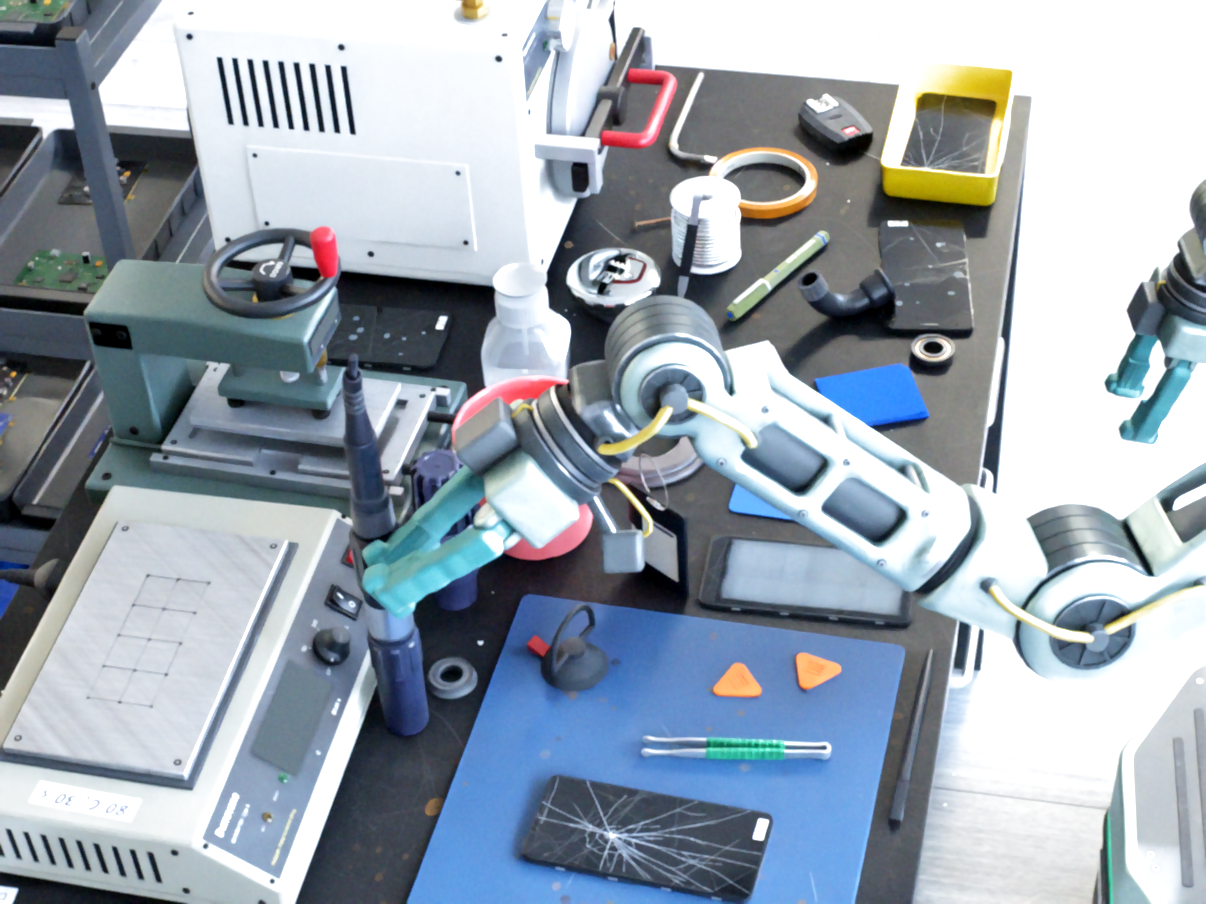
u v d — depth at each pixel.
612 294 1.756
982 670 2.472
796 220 1.878
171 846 1.317
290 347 1.553
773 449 1.286
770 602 1.534
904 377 1.705
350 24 1.686
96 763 1.354
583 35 1.760
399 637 1.403
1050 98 3.343
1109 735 2.388
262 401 1.616
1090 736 2.388
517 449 1.279
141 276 1.609
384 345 1.771
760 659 1.496
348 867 1.383
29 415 2.485
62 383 2.525
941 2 3.573
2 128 2.340
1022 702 2.432
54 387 2.520
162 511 1.537
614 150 1.972
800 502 1.295
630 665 1.498
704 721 1.457
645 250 1.856
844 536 1.308
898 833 1.381
